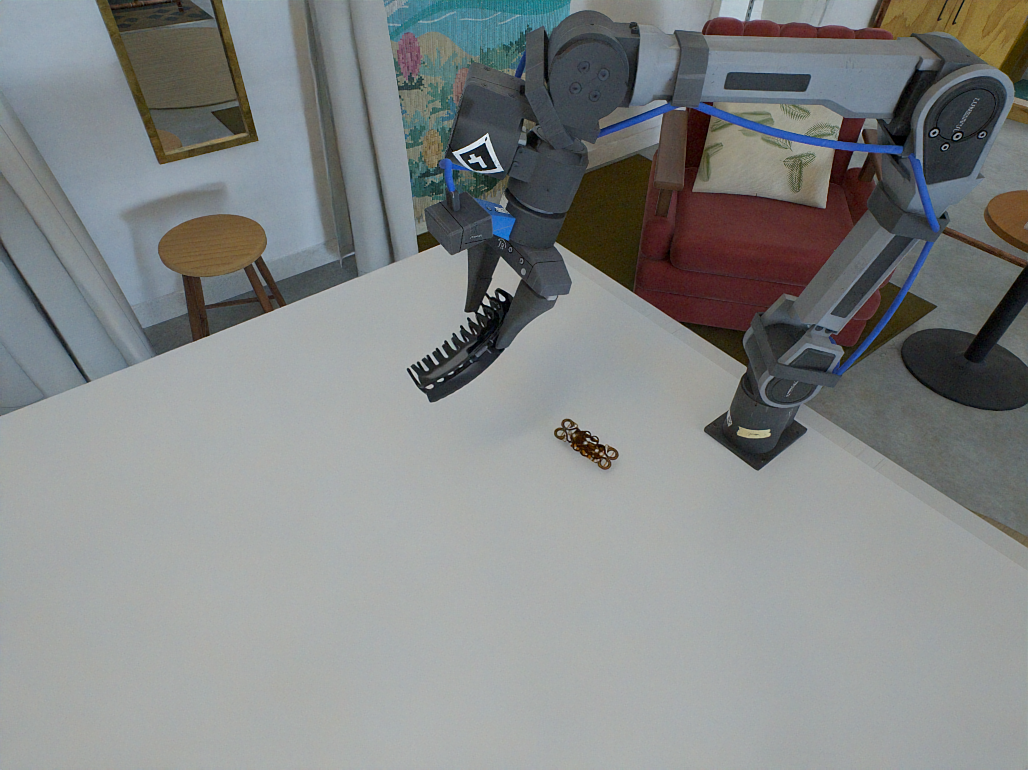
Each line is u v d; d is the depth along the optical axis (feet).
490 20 8.058
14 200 5.325
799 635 2.062
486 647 2.003
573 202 9.863
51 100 5.922
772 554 2.261
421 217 9.481
